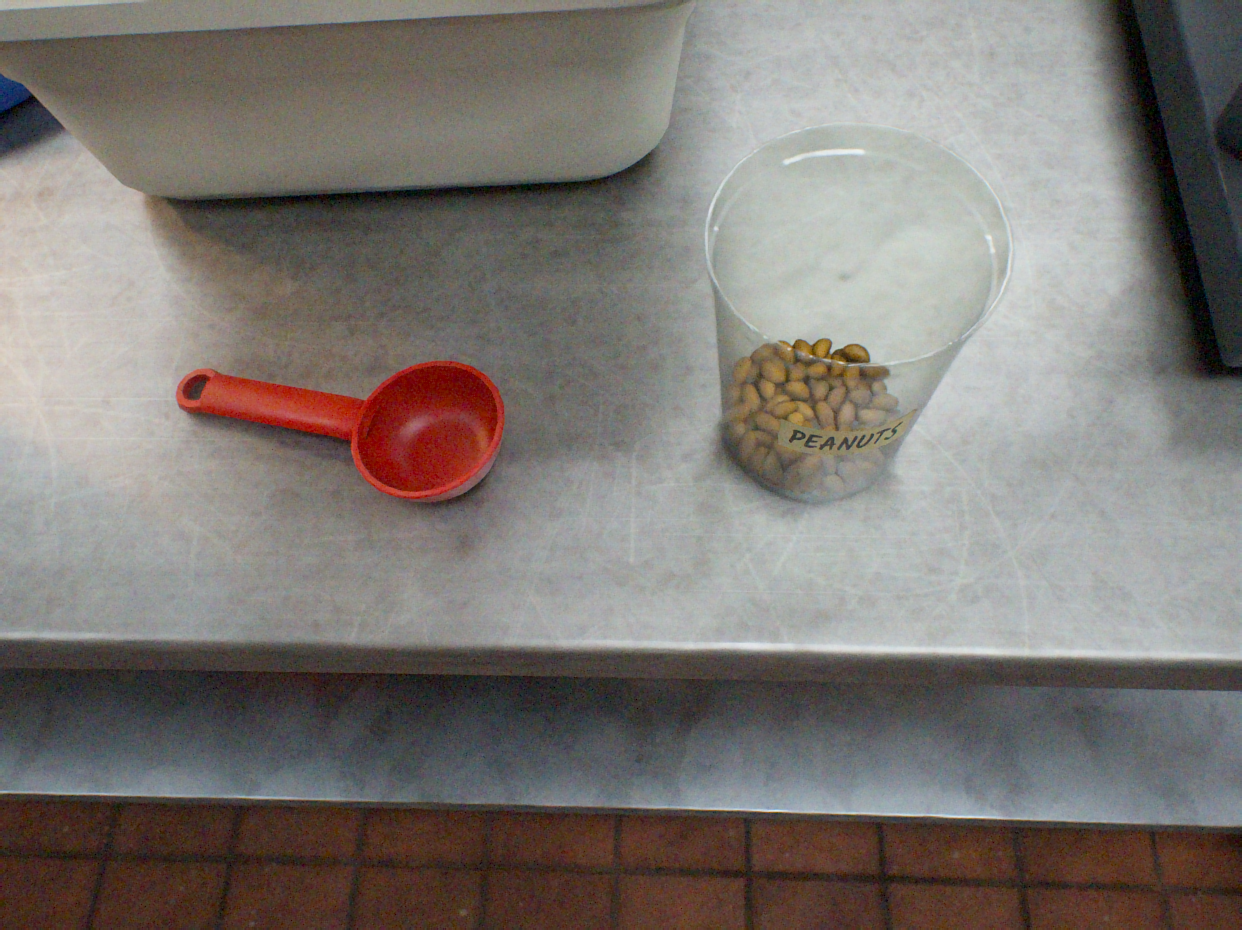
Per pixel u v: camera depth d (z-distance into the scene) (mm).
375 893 1313
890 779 1096
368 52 488
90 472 544
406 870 1323
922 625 486
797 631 488
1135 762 1090
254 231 606
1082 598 487
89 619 510
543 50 490
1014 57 630
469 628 497
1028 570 494
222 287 590
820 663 487
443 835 1338
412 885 1315
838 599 493
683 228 590
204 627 504
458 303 577
